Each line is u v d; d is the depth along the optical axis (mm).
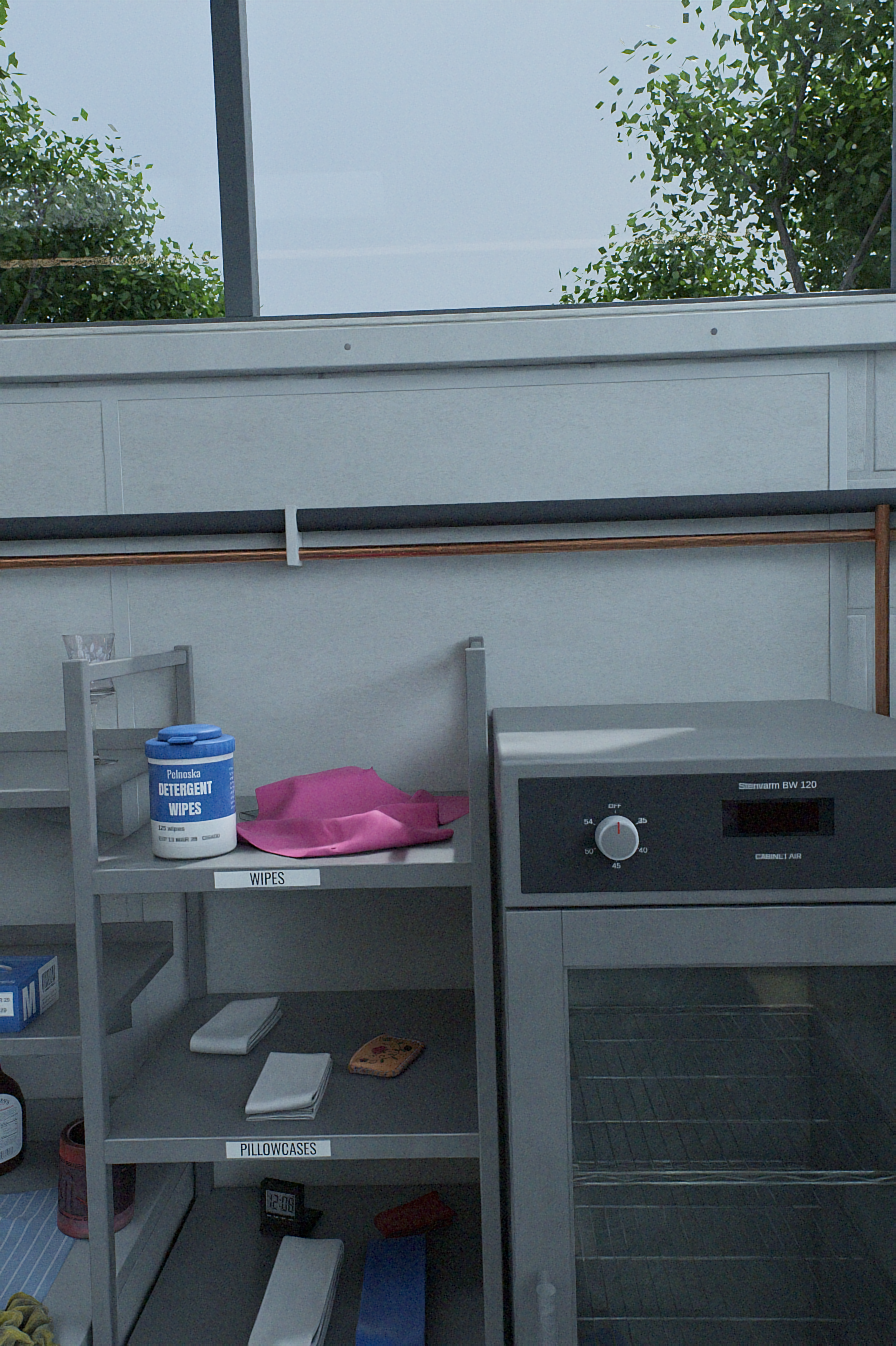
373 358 1711
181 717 1769
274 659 1790
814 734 1308
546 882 1162
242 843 1429
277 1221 1685
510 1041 1176
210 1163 1820
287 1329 1423
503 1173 1834
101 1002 1328
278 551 1731
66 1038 1428
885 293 1822
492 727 1785
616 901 1164
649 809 1153
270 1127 1345
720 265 11281
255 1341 1400
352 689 1789
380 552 1725
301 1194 1676
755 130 8880
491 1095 1308
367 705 1790
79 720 1295
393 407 1756
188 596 1788
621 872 1159
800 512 1698
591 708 1704
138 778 1812
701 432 1742
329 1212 1755
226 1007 1696
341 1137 1319
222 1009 1689
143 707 1803
